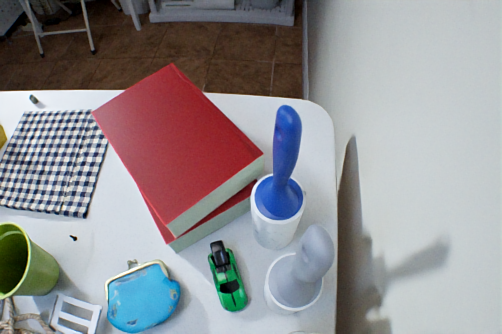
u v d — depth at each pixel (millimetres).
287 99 498
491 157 159
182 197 316
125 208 404
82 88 1517
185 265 369
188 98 381
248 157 339
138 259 371
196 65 1580
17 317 315
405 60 299
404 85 302
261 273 365
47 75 1583
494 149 156
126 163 335
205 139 351
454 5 197
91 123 471
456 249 187
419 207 253
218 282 338
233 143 348
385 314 292
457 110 200
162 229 345
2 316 320
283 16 1716
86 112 483
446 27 212
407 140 290
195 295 351
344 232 514
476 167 174
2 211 396
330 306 345
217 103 493
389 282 297
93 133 463
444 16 214
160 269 353
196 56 1616
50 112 487
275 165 241
